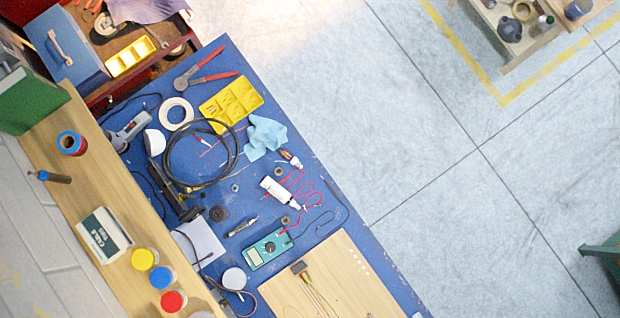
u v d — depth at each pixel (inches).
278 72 111.29
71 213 55.84
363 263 70.03
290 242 68.89
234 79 73.89
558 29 84.28
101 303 50.87
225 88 72.89
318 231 71.26
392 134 109.65
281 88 110.85
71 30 76.23
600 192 108.16
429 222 107.37
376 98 110.61
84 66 75.52
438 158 109.03
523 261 106.36
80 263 52.38
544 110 110.37
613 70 111.56
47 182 56.26
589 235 107.02
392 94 110.72
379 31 112.47
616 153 109.22
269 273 70.54
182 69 74.07
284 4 113.21
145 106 72.78
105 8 81.84
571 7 77.55
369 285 69.66
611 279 105.84
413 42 112.17
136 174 72.19
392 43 112.13
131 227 55.67
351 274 69.84
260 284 70.36
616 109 110.44
